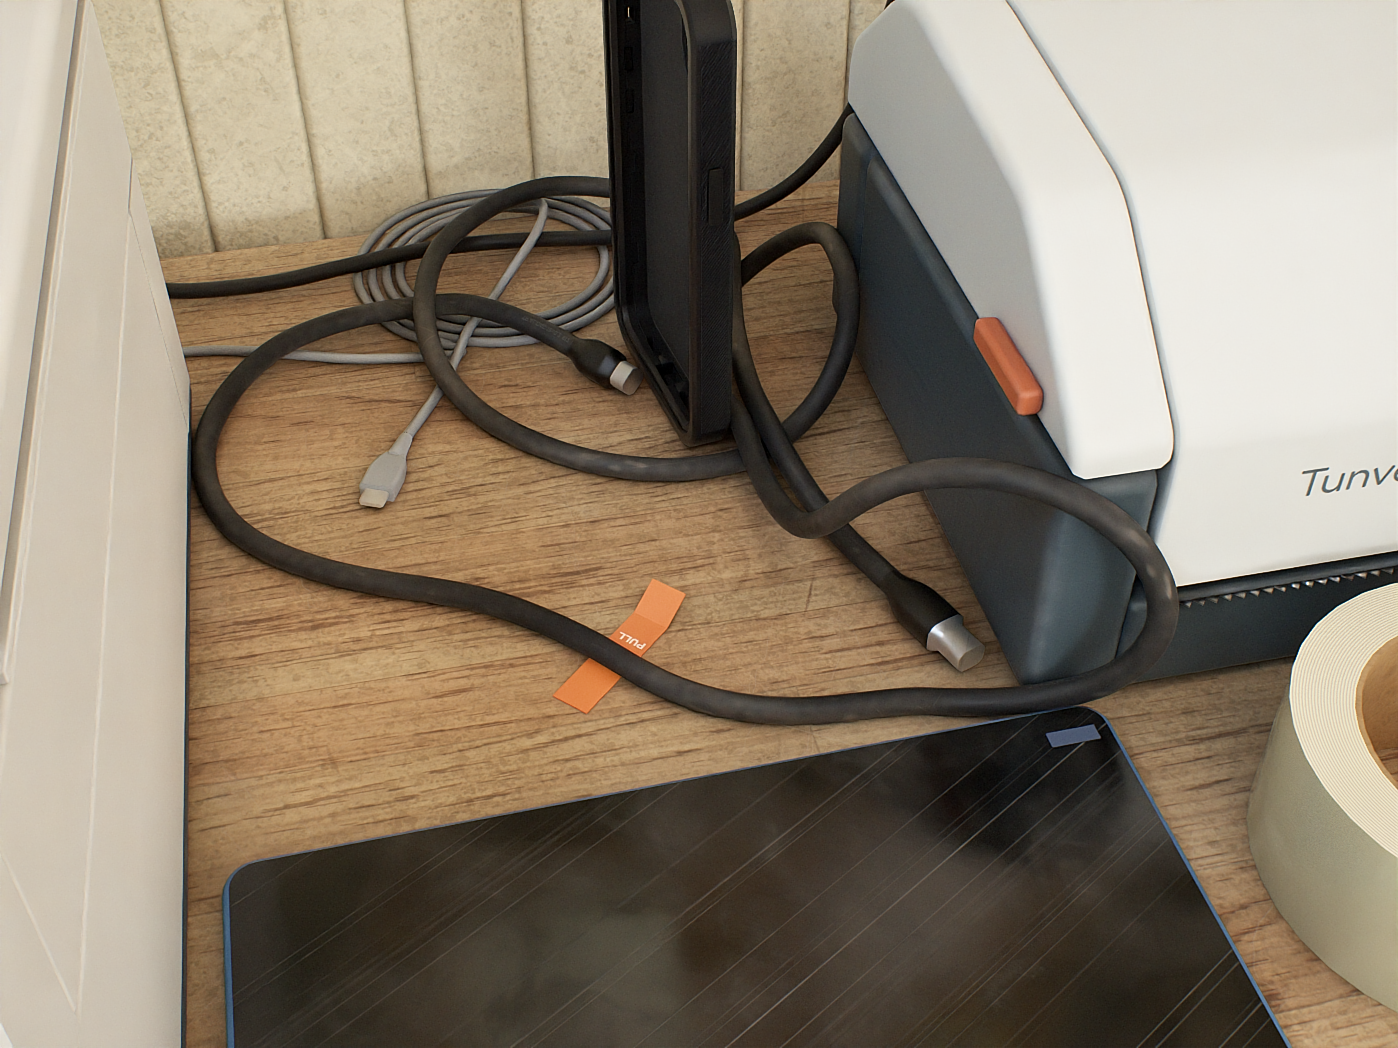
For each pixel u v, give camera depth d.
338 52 0.625
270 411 0.570
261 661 0.482
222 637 0.490
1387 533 0.449
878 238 0.533
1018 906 0.407
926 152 0.478
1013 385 0.418
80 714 0.325
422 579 0.497
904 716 0.466
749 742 0.459
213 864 0.429
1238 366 0.413
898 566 0.512
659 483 0.541
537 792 0.446
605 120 0.668
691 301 0.506
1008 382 0.420
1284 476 0.424
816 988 0.390
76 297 0.385
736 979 0.392
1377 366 0.418
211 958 0.408
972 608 0.498
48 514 0.323
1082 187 0.415
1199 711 0.468
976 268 0.451
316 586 0.506
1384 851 0.374
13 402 0.308
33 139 0.368
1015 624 0.459
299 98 0.636
